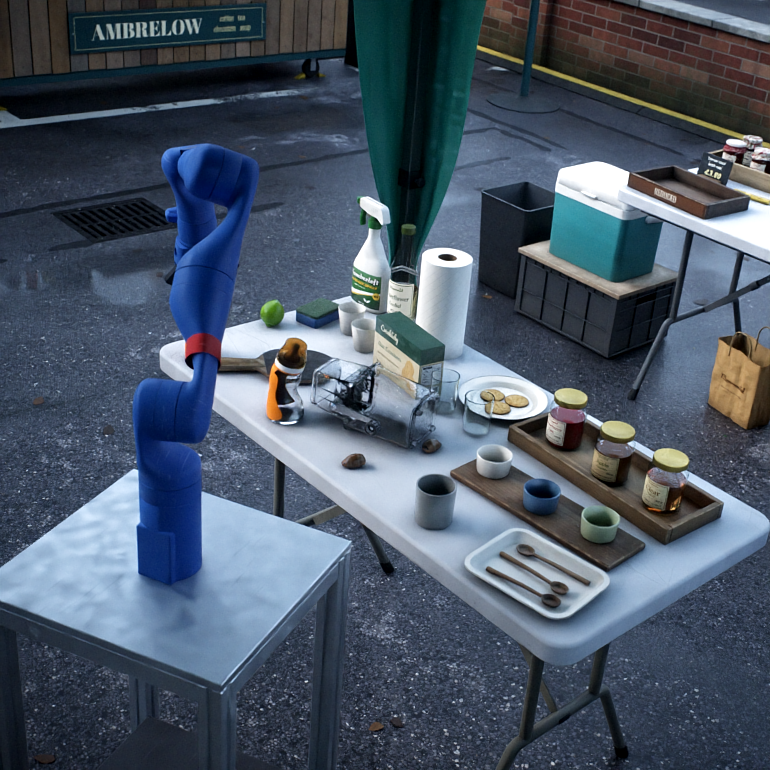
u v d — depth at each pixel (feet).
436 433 7.629
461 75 9.189
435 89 9.433
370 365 8.369
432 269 8.252
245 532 6.374
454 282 8.282
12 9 19.559
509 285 15.610
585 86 26.246
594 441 7.719
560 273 14.533
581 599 6.227
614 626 6.133
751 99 23.918
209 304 5.769
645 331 14.695
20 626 5.708
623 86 26.187
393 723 8.549
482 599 6.216
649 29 25.286
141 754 7.003
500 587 6.179
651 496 6.982
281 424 7.513
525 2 27.386
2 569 5.878
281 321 8.841
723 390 13.317
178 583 5.933
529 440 7.476
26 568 5.905
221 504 6.580
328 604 6.521
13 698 6.093
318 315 8.766
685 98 25.074
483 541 6.627
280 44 23.539
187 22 21.854
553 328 14.840
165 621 5.671
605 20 26.076
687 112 25.129
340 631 6.651
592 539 6.639
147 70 21.771
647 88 25.726
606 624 6.100
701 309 13.736
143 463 5.604
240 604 5.842
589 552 6.569
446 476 6.734
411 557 6.594
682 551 6.756
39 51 20.166
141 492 5.748
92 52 20.798
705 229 11.960
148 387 5.534
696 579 6.619
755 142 13.617
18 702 6.124
